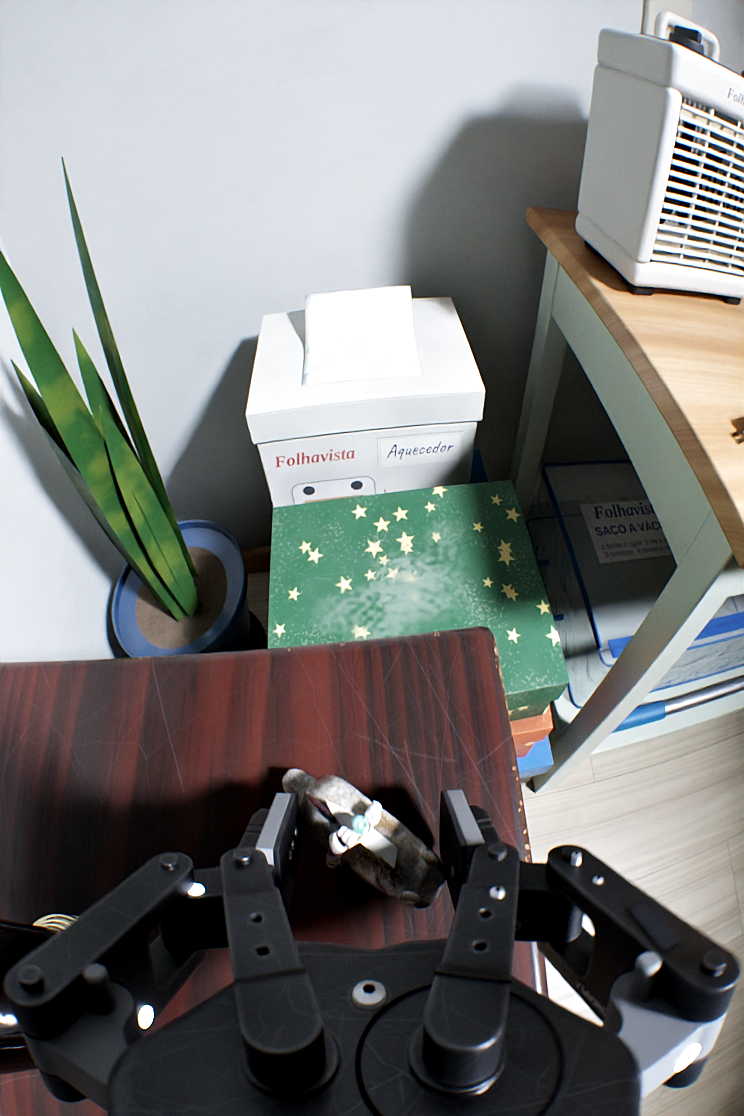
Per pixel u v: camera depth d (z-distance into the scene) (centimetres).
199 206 55.5
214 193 54.5
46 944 6.1
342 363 56.2
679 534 38.4
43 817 15.9
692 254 37.5
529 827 81.6
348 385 54.1
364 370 55.2
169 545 68.4
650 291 41.6
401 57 43.4
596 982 7.5
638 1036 5.1
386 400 53.0
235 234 59.6
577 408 87.4
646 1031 5.2
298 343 59.8
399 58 43.5
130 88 40.9
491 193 57.7
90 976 5.8
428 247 63.9
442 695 18.6
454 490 57.3
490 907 7.8
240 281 65.1
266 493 98.3
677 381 34.0
